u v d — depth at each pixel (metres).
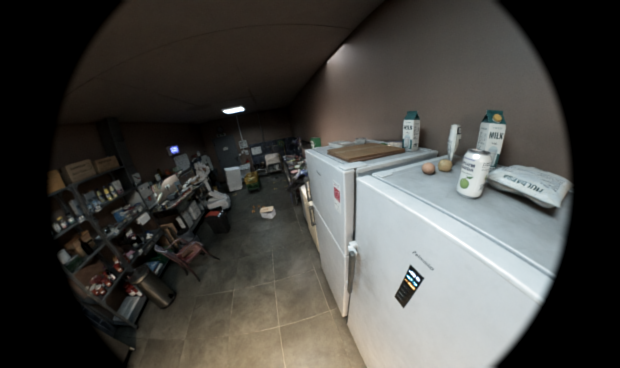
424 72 0.647
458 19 0.351
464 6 0.295
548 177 0.167
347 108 1.585
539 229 0.128
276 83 2.463
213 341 1.019
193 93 1.896
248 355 0.933
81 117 0.842
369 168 0.593
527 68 0.212
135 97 1.211
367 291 0.577
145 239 1.740
